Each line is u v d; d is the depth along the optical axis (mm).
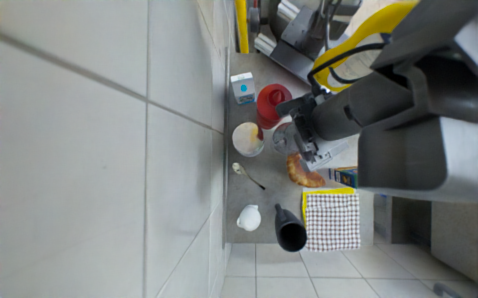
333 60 191
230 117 502
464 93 88
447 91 88
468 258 528
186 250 226
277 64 502
